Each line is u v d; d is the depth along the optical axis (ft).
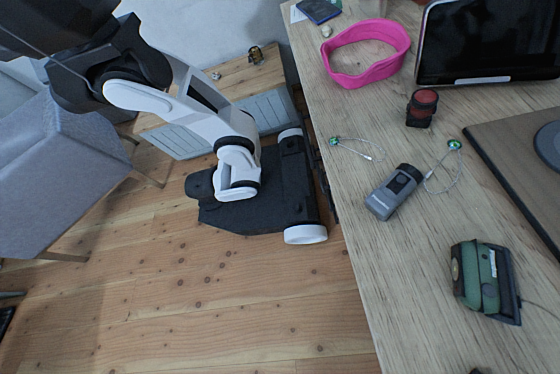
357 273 0.856
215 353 3.098
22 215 3.469
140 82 1.635
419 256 0.825
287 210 3.234
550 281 0.689
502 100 1.046
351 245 0.914
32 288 4.742
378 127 1.175
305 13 2.021
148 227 4.657
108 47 1.367
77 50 1.394
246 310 3.265
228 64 4.476
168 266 4.034
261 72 3.966
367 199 0.898
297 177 3.514
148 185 5.344
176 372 3.120
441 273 0.780
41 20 1.095
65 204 3.822
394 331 0.738
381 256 0.862
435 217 0.876
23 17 1.073
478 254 0.691
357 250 0.898
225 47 4.411
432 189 0.933
